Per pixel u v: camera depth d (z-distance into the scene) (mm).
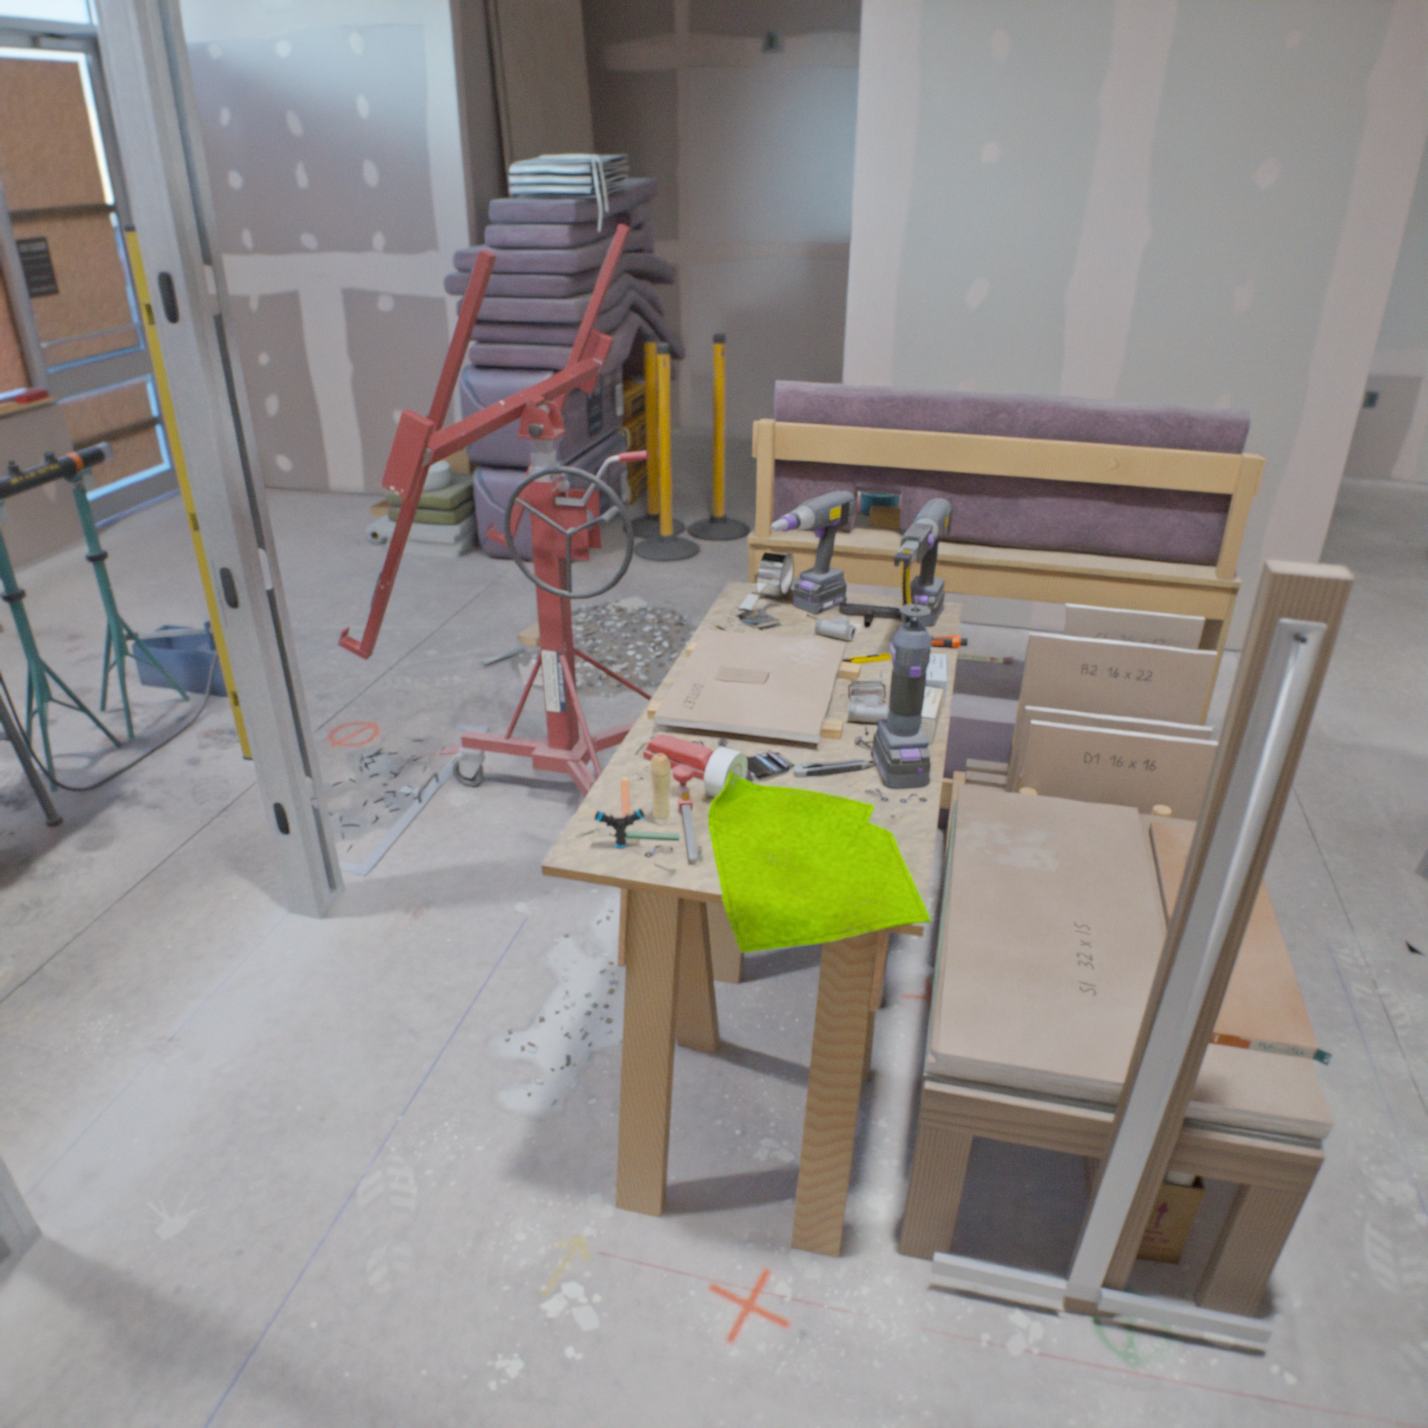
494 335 4565
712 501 5917
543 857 2946
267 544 2315
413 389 5667
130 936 2632
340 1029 2359
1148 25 3275
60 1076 2218
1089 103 3423
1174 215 3511
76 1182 1981
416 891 2807
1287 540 3904
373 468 5955
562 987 2481
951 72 3484
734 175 6590
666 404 4832
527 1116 2148
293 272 5523
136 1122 2115
